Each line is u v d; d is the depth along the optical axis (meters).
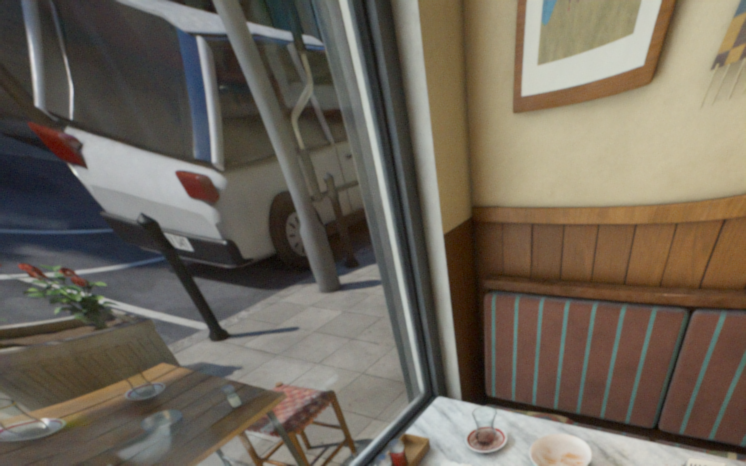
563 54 1.055
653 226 1.169
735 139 1.034
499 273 1.449
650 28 0.994
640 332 1.278
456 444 1.075
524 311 1.408
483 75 1.157
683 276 1.210
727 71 0.986
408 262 1.272
